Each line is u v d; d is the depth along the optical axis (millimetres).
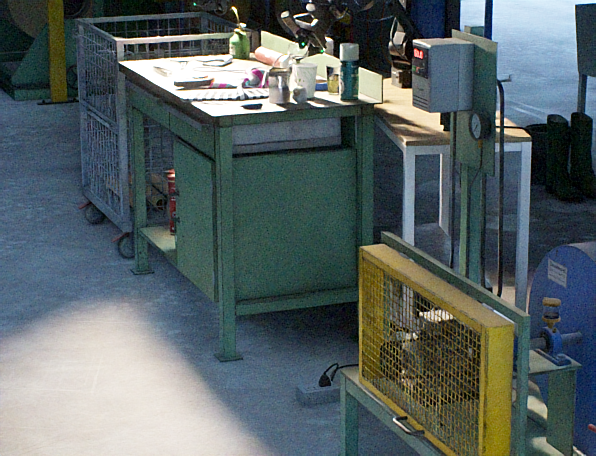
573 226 6915
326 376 4895
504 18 13679
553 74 10820
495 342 3492
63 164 8182
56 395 4964
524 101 9837
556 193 7434
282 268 5318
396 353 4075
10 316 5739
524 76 10744
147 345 5422
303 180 5265
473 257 4333
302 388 4891
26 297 5961
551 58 11505
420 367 4079
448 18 10398
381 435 4635
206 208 5234
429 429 3902
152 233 6127
